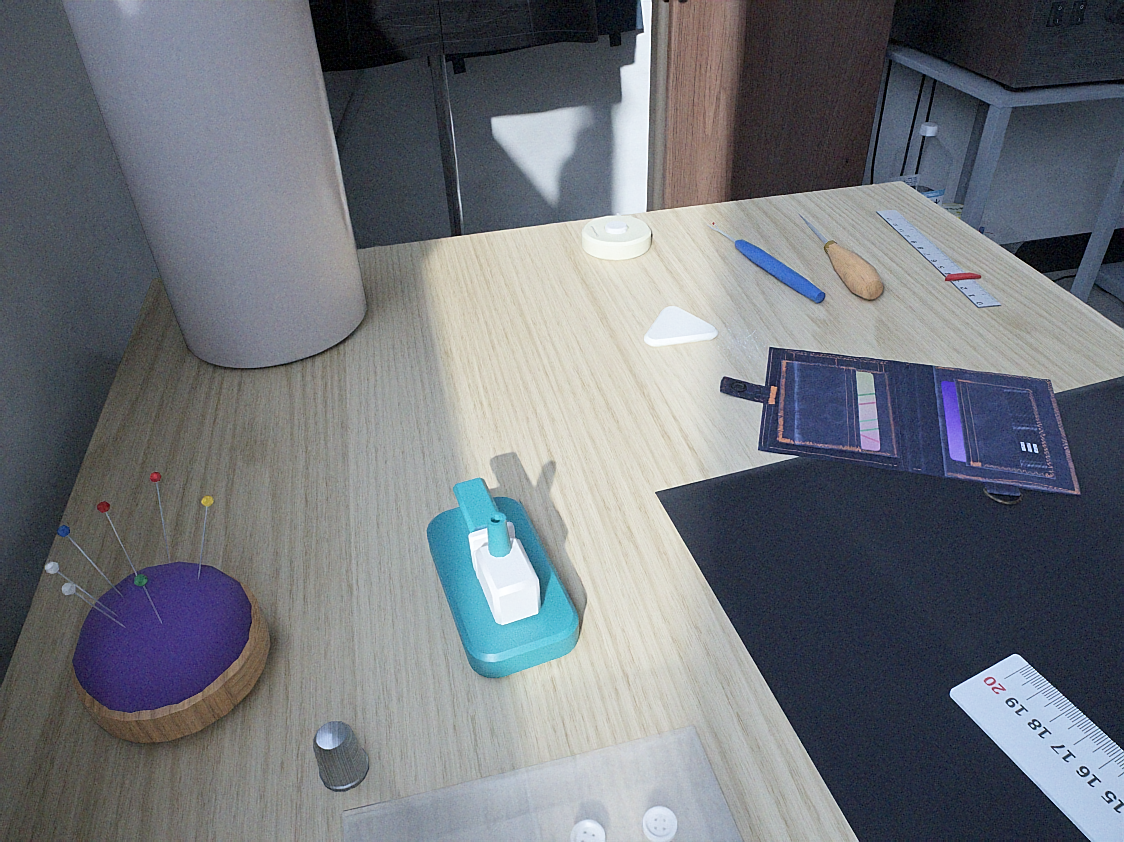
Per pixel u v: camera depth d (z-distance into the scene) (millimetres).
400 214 1638
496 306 537
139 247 685
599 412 440
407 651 320
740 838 257
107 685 274
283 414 449
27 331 460
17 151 481
